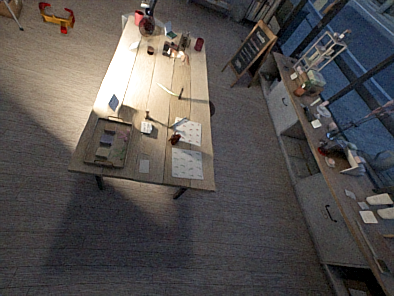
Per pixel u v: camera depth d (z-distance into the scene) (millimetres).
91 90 2123
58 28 2489
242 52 2820
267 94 3103
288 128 2505
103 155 945
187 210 1726
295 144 2575
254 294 1533
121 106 1198
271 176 2268
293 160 2427
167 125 1221
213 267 1540
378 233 1675
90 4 3008
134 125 1142
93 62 2367
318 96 2764
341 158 2113
